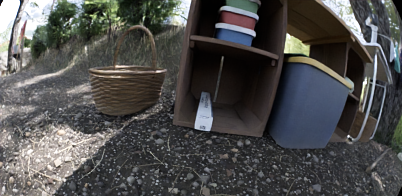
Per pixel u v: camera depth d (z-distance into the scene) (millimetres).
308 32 398
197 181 203
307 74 246
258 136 380
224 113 506
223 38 342
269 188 188
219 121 422
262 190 184
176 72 1038
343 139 358
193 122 385
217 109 541
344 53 258
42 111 225
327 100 253
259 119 393
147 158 235
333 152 274
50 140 151
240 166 244
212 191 184
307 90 255
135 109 401
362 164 158
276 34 315
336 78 219
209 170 234
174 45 1403
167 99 622
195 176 214
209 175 221
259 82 434
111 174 167
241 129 385
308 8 235
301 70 261
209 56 588
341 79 216
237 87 624
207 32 552
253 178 217
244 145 339
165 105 539
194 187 188
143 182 175
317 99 258
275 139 360
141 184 170
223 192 183
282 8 259
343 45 254
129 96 354
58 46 1557
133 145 262
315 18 263
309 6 221
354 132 417
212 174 224
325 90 245
